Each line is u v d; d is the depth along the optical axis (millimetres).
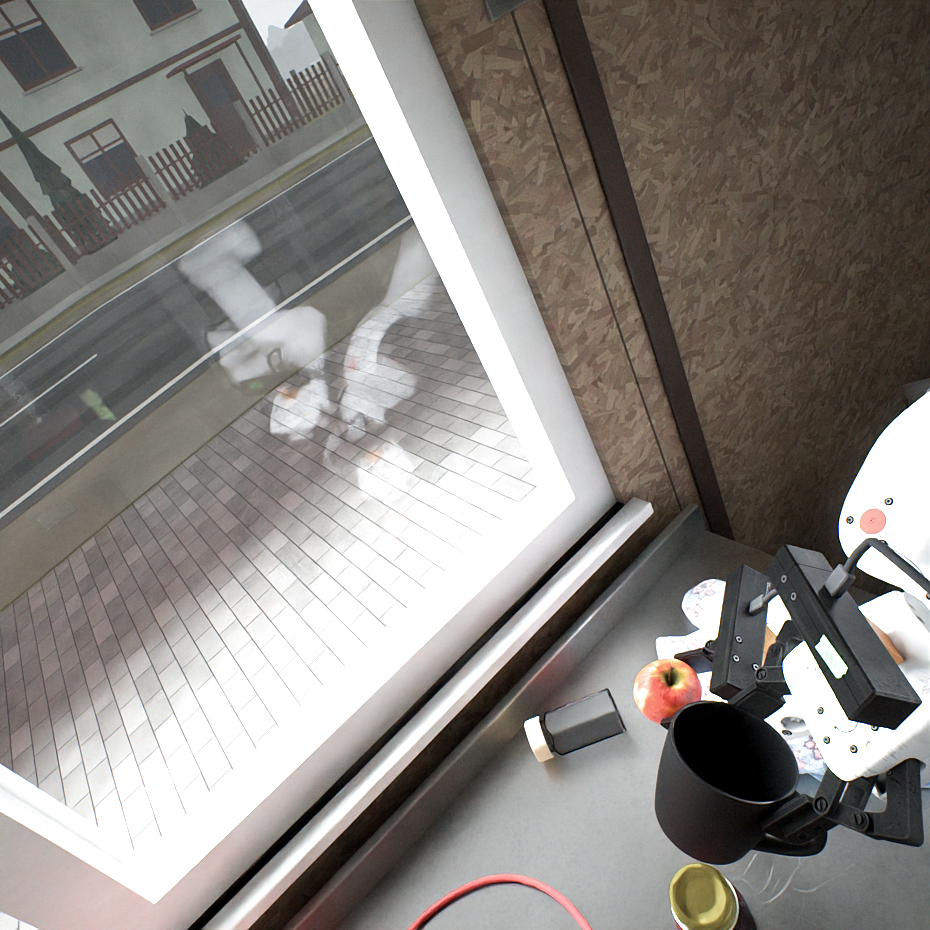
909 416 523
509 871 750
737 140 898
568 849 741
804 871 638
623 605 934
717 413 1027
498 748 863
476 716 899
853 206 1089
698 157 866
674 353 927
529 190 735
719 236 927
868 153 1074
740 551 944
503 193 717
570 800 781
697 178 874
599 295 831
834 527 1333
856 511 527
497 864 761
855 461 1312
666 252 877
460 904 745
